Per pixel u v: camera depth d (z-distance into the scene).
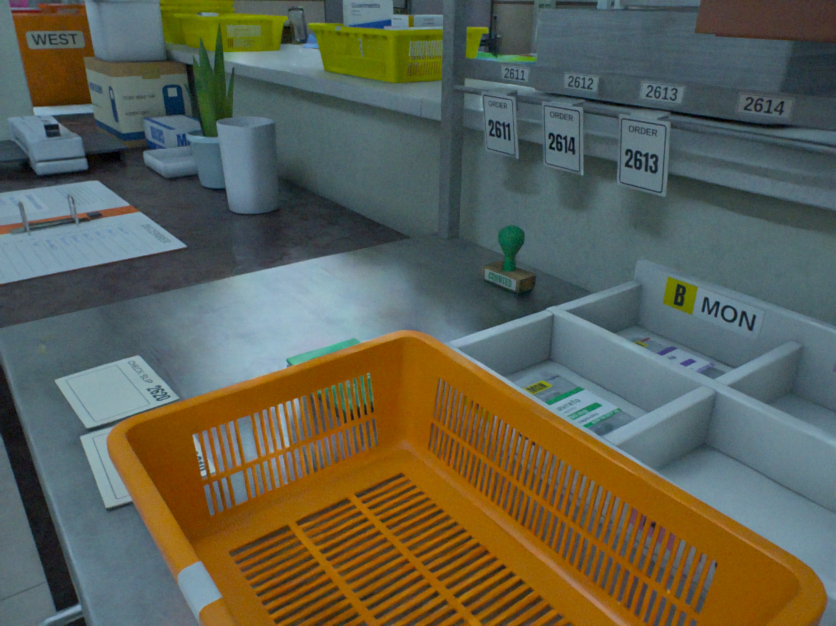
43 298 0.939
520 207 0.959
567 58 1.000
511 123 0.811
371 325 0.714
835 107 0.538
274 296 0.781
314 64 1.514
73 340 0.675
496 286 0.814
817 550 0.419
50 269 1.030
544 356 0.633
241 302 0.764
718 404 0.501
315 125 1.397
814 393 0.571
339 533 0.436
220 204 1.376
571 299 0.783
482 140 0.990
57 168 1.567
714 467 0.493
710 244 0.732
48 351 0.654
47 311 0.900
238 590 0.388
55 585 0.912
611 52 0.936
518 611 0.382
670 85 0.649
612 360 0.575
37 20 2.380
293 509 0.450
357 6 1.280
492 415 0.439
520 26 8.356
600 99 0.971
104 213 1.299
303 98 1.410
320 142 1.397
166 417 0.402
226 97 1.448
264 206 1.314
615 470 0.366
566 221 0.894
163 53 1.886
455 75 0.876
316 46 2.009
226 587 0.390
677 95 0.646
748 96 0.591
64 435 0.529
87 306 0.916
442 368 0.476
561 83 0.757
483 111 0.844
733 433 0.496
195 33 1.895
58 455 0.506
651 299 0.684
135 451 0.389
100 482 0.476
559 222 0.905
